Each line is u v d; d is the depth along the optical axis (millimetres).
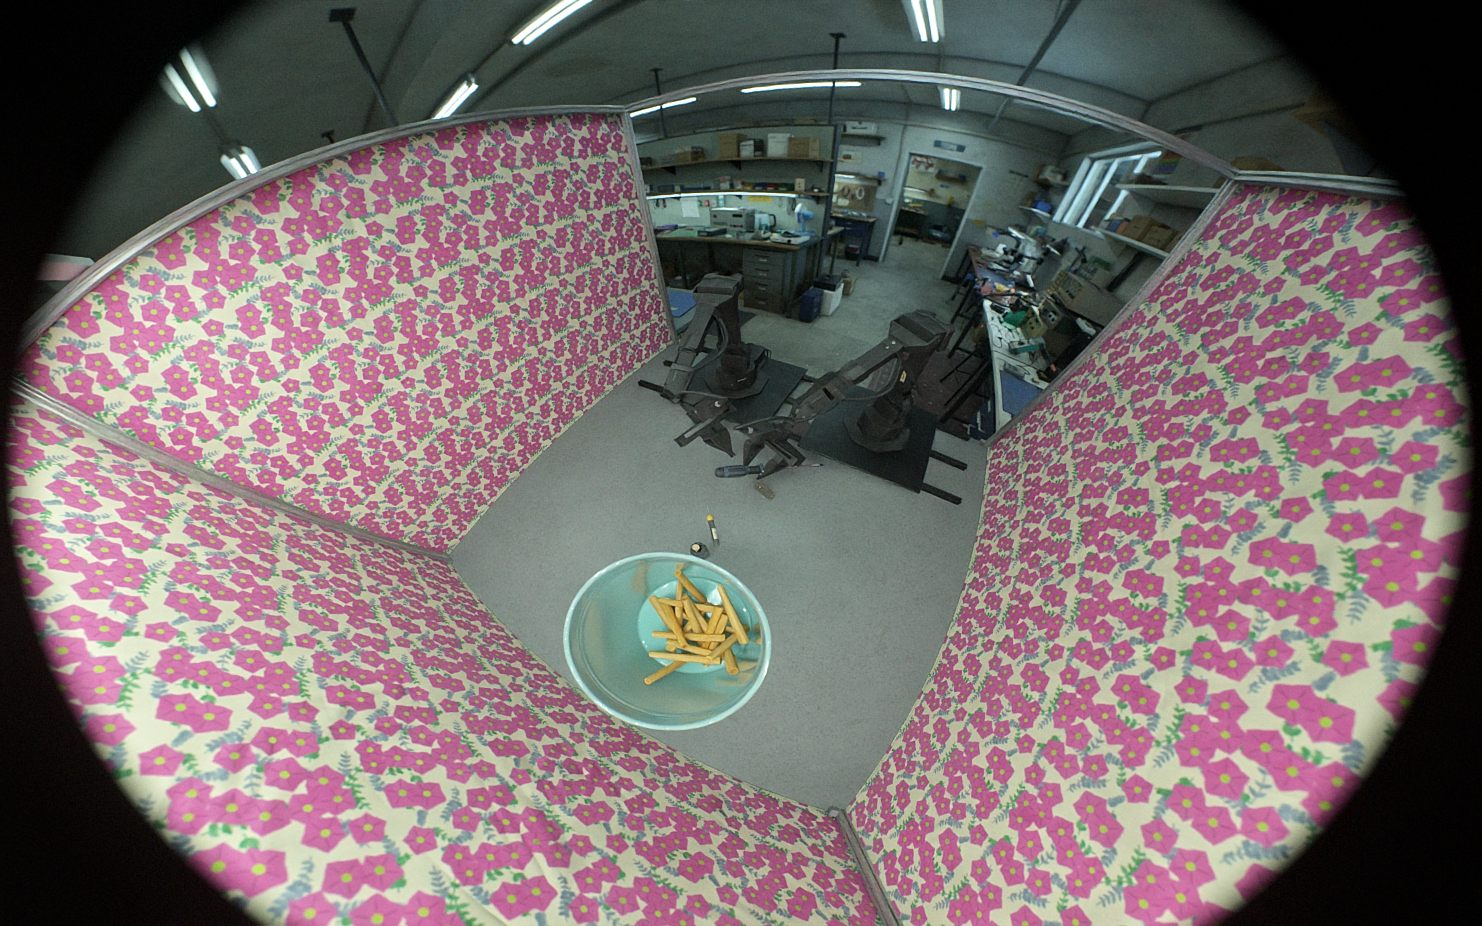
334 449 328
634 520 750
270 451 213
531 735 273
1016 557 473
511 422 737
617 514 761
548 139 339
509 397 694
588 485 815
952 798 186
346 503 372
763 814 269
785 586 642
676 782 305
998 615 423
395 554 473
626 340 981
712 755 406
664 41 688
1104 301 803
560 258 590
